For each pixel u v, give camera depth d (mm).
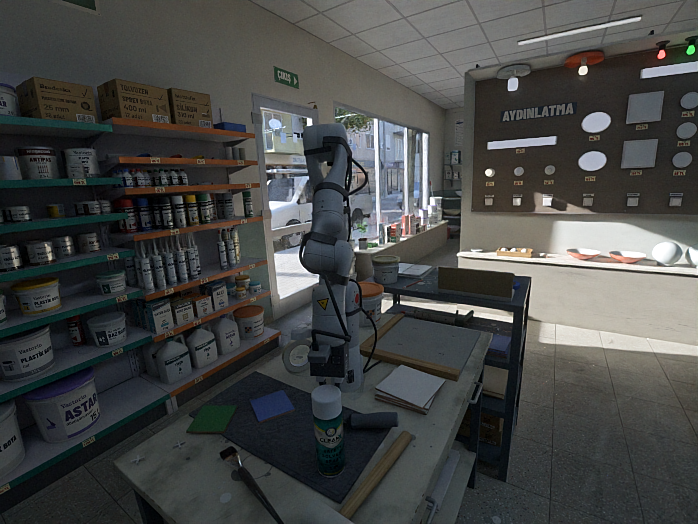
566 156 2872
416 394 894
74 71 1798
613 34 3666
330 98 3846
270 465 716
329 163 843
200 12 2396
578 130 2783
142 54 2092
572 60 2647
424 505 721
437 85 5595
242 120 2818
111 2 1910
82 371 1745
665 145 2496
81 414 1643
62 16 1721
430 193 7169
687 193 2485
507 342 1447
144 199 1944
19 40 1586
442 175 7803
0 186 1330
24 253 1547
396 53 4103
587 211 2877
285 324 3278
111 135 1962
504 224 3321
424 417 843
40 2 1635
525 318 1668
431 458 715
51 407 1544
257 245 3092
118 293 1814
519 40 3811
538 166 3007
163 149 2239
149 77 2144
